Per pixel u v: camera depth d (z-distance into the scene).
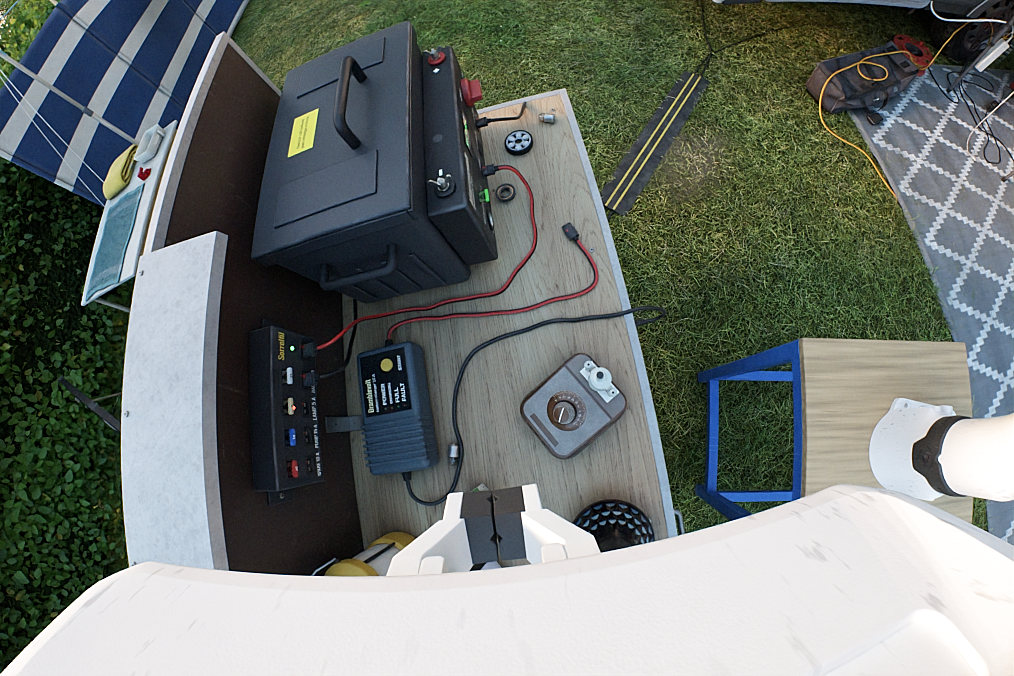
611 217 1.334
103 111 1.333
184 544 0.202
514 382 0.516
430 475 0.506
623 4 1.597
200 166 0.333
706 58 1.429
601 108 1.449
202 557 0.200
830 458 0.484
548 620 0.052
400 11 1.940
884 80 1.145
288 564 0.351
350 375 0.567
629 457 0.464
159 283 0.258
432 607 0.056
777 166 1.257
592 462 0.471
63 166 1.136
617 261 0.527
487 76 1.627
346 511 0.484
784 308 1.131
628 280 1.268
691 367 1.144
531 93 1.535
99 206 1.600
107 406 1.531
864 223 1.126
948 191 1.070
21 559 0.839
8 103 0.804
